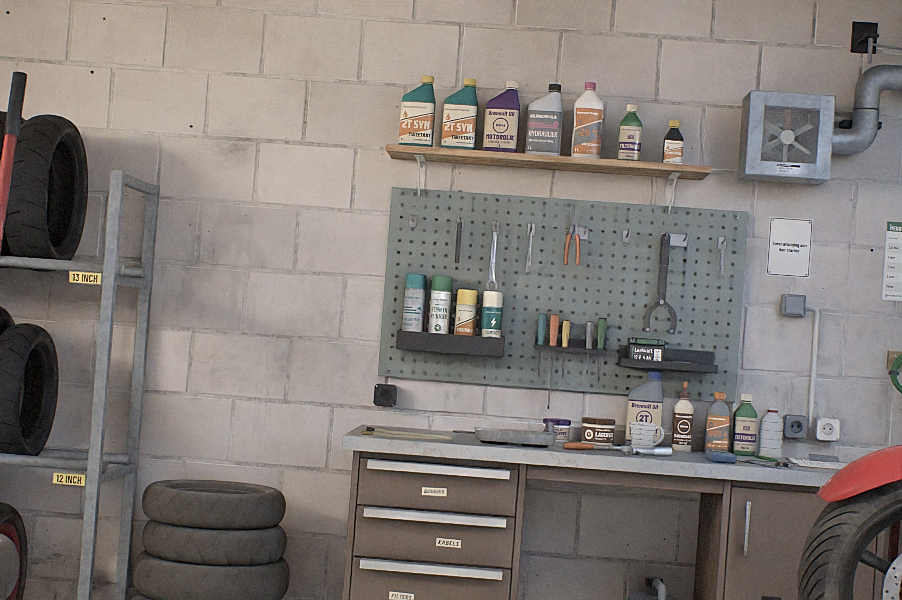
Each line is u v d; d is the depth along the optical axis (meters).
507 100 4.726
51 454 4.744
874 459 2.856
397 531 4.313
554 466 4.301
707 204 4.817
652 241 4.801
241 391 4.869
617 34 4.851
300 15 4.901
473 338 4.733
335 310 4.862
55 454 4.743
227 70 4.901
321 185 4.876
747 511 4.226
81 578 4.391
